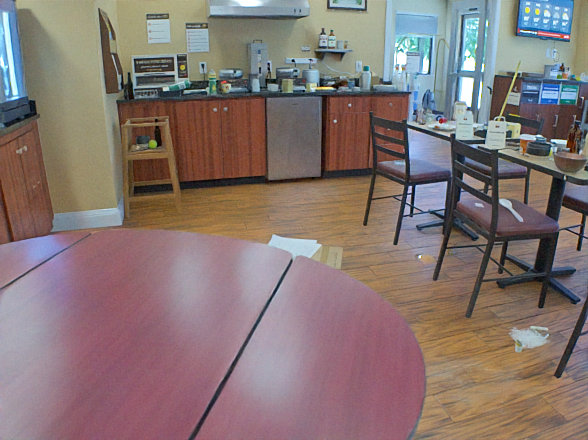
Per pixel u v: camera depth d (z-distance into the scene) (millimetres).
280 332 733
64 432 512
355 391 598
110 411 553
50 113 2820
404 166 2964
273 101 3954
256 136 4004
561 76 4983
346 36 4532
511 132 2635
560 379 1616
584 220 2668
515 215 2015
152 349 683
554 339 1867
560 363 1614
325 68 4598
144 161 3823
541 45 5216
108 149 3019
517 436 1364
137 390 594
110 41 3102
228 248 1054
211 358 666
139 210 3530
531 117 4930
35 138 2705
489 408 1497
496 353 1796
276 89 4303
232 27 4195
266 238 2988
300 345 699
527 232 1929
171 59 3716
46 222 2818
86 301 816
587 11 5095
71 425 524
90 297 830
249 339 735
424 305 2175
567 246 2838
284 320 767
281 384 613
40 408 547
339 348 691
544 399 1519
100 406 560
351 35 4542
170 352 678
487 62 5154
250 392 597
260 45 4037
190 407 567
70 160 2969
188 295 845
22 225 2363
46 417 533
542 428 1387
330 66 4604
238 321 763
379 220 3313
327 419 550
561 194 2178
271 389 603
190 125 3805
